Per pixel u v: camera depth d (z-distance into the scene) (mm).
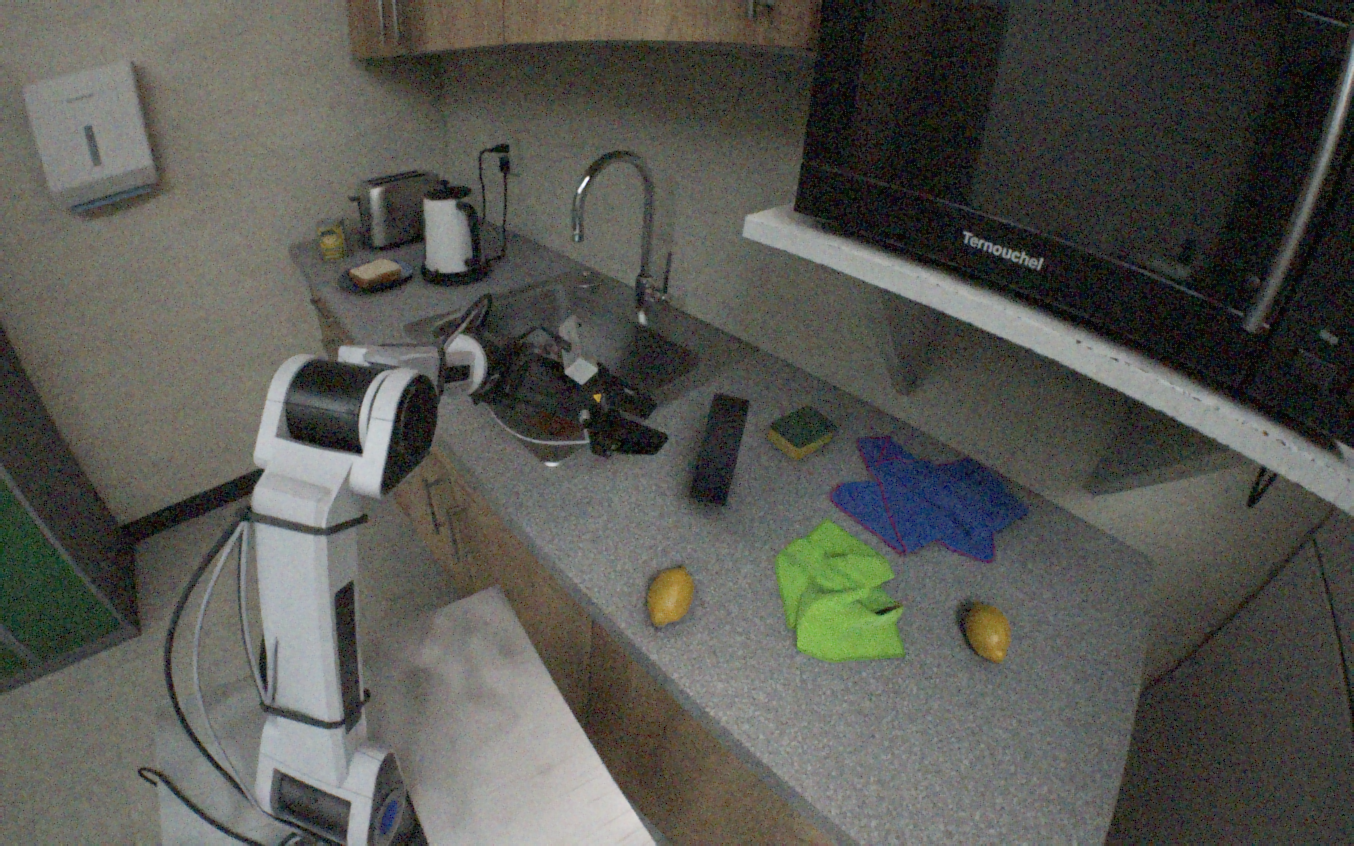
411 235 1529
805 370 956
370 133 1601
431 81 1652
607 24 646
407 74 1589
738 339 1050
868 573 549
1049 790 308
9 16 795
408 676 480
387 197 1430
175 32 1099
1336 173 125
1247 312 170
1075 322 304
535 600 845
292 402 289
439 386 362
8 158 932
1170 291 226
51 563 997
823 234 441
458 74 1578
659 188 1098
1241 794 212
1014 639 456
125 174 1085
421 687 471
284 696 260
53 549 994
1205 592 440
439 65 1643
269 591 254
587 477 722
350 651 273
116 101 995
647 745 698
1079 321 305
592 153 1224
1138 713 482
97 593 1111
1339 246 132
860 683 446
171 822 312
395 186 1436
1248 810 192
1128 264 246
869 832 321
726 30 518
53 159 943
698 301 1121
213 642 1279
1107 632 432
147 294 1332
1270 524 360
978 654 450
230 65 1236
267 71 1311
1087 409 563
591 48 1100
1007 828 292
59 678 1060
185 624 1313
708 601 548
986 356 672
